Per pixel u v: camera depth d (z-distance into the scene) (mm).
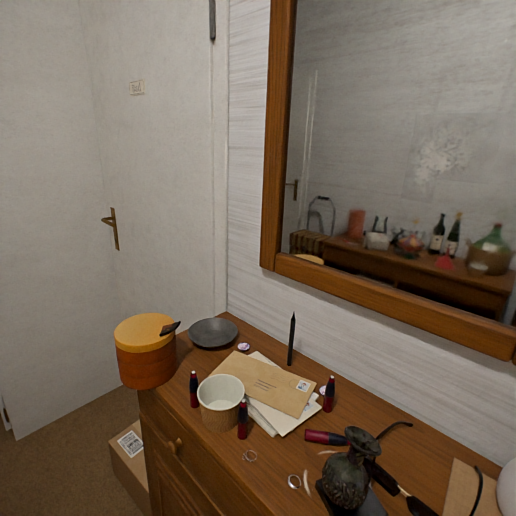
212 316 1028
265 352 788
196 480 640
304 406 608
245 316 945
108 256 1564
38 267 1342
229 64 761
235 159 822
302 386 659
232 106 786
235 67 750
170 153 982
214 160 861
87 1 1131
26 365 1410
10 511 1196
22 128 1181
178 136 932
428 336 574
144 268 1312
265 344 820
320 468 505
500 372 506
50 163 1276
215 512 607
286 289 801
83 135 1338
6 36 1088
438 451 542
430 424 610
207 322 875
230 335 832
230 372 692
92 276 1529
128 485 1231
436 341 566
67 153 1312
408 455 533
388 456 530
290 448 537
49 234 1341
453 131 464
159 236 1155
